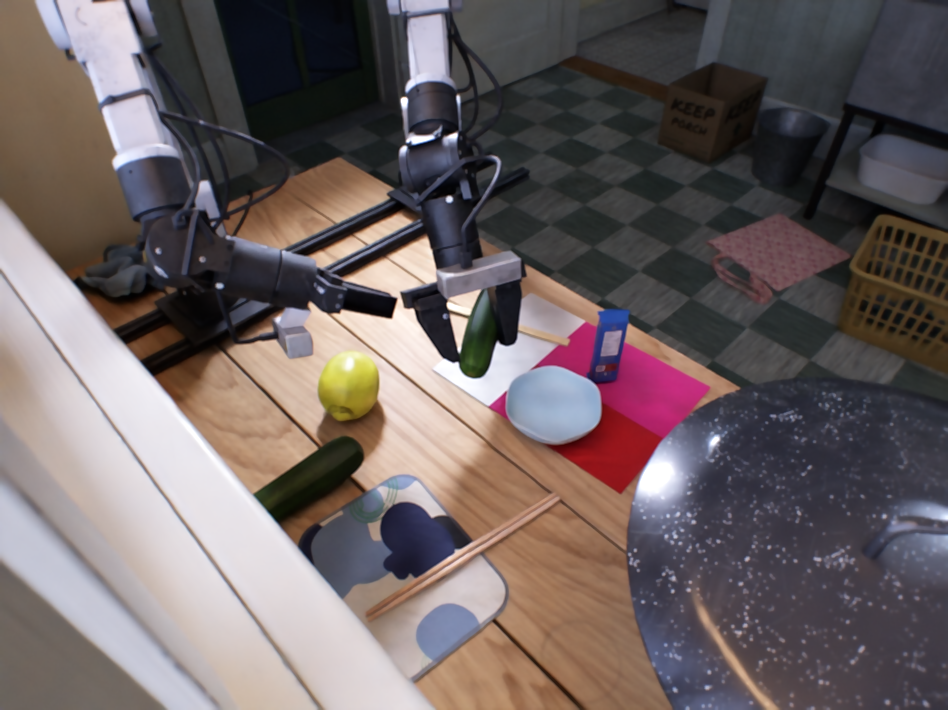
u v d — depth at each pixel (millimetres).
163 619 260
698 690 346
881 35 2177
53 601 163
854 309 2112
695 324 2240
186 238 585
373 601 633
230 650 358
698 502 417
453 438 780
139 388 502
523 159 3104
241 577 390
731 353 2136
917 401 484
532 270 1019
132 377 511
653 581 391
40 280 602
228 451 768
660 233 2644
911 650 336
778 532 392
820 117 2846
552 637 608
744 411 477
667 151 3154
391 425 795
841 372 2070
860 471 418
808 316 2267
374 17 3266
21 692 171
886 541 356
